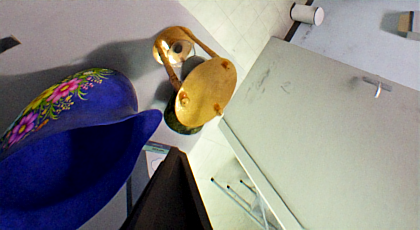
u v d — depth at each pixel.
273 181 0.943
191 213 0.056
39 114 0.110
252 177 1.003
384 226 0.642
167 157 0.071
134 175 0.182
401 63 1.232
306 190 0.826
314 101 1.112
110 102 0.135
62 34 0.170
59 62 0.170
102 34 0.194
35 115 0.110
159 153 0.239
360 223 0.675
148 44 0.232
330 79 1.163
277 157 0.987
